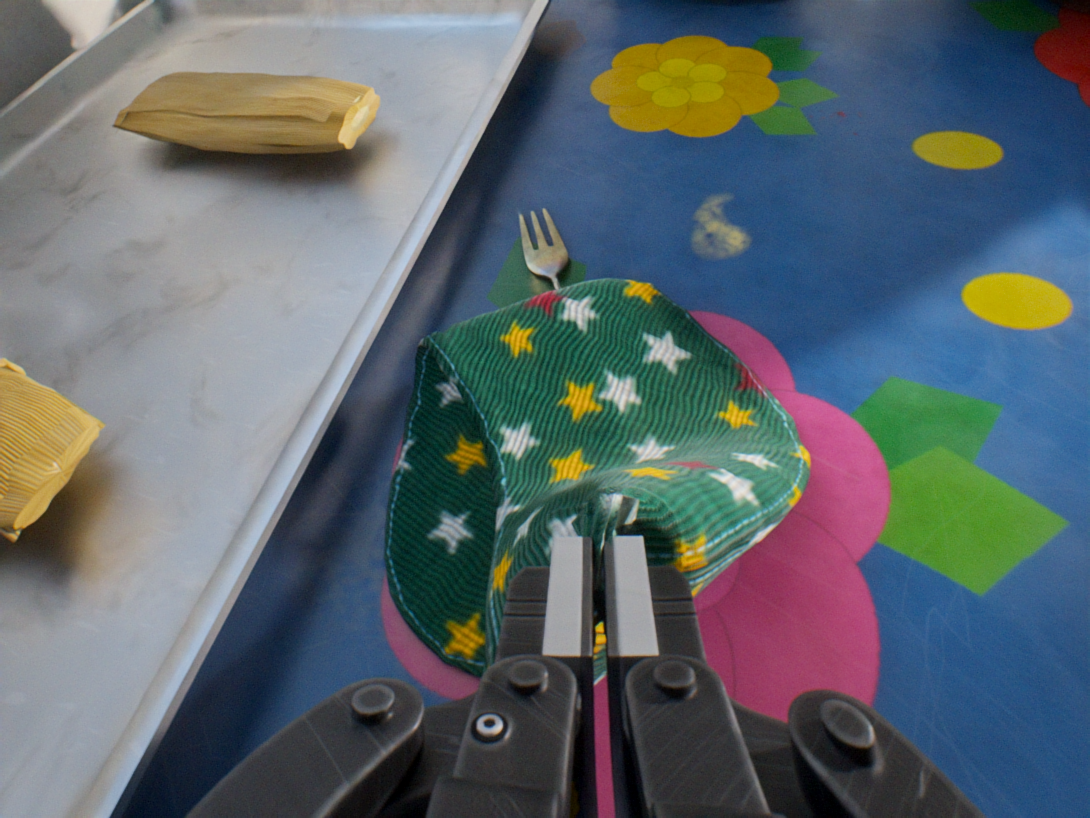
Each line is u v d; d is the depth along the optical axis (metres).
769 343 0.238
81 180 0.381
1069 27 0.346
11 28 0.490
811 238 0.270
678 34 0.402
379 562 0.201
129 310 0.297
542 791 0.071
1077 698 0.157
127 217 0.348
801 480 0.180
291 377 0.257
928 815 0.077
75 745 0.176
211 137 0.361
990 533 0.178
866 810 0.076
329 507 0.217
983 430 0.200
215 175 0.364
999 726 0.154
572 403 0.220
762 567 0.183
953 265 0.249
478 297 0.274
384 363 0.257
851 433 0.208
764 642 0.168
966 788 0.149
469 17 0.451
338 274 0.294
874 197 0.281
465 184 0.328
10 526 0.206
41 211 0.364
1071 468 0.187
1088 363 0.209
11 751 0.180
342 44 0.456
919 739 0.152
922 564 0.175
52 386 0.269
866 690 0.158
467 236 0.301
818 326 0.240
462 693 0.170
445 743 0.088
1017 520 0.179
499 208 0.311
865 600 0.171
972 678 0.158
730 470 0.171
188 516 0.219
